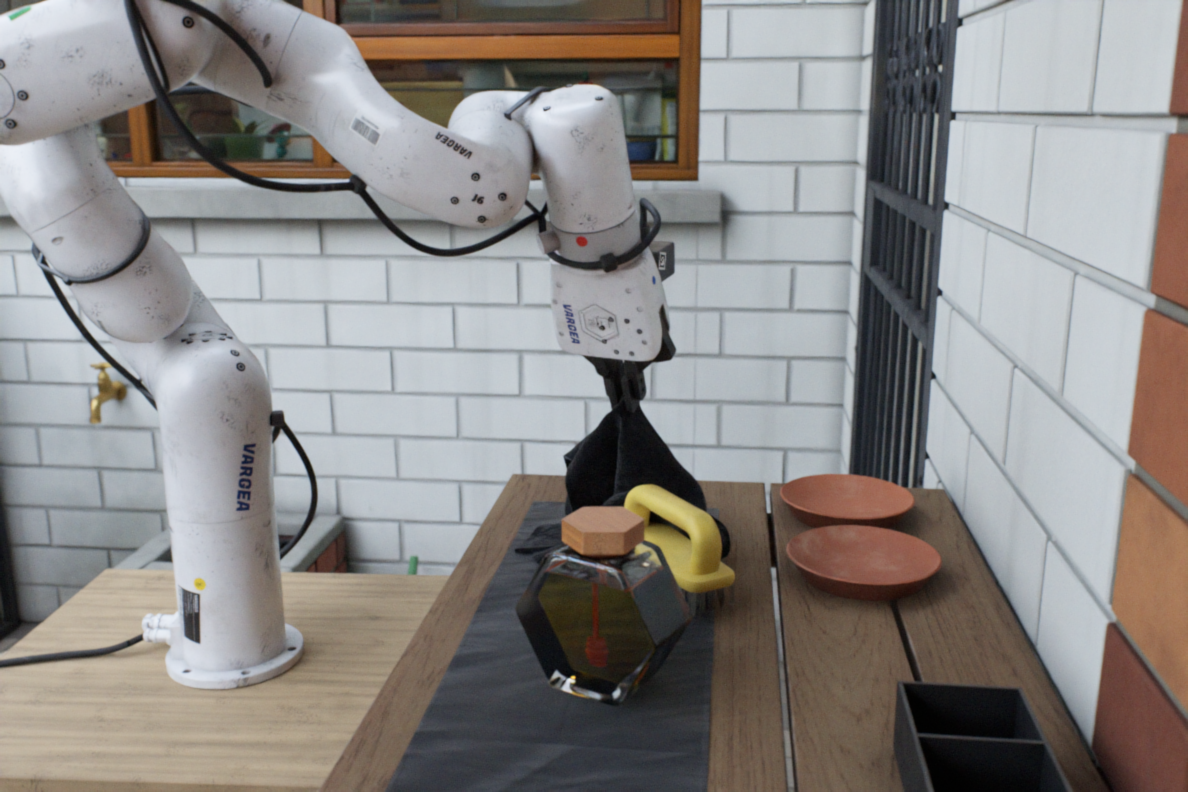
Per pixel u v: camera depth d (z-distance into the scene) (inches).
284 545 102.72
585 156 35.08
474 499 103.43
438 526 104.52
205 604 39.75
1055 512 33.84
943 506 47.84
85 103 31.07
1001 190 41.79
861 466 86.03
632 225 37.42
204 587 39.57
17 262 102.72
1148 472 26.47
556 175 35.73
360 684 40.27
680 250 95.55
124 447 106.18
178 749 36.19
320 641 43.52
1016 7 40.40
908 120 68.22
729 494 49.35
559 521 46.06
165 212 97.66
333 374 101.94
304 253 99.40
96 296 36.15
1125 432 28.07
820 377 96.91
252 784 34.39
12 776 34.78
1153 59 26.87
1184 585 24.23
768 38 90.48
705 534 36.84
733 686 32.97
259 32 33.03
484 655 34.78
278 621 41.52
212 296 101.39
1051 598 34.01
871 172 83.42
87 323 103.44
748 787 28.07
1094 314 30.71
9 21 30.17
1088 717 30.30
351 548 106.11
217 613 39.83
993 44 43.76
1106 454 29.55
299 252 99.43
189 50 30.82
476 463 102.52
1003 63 42.03
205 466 38.39
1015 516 38.49
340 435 103.61
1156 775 25.49
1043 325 35.69
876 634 36.22
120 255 35.83
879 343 79.55
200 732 37.18
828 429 97.98
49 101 30.87
